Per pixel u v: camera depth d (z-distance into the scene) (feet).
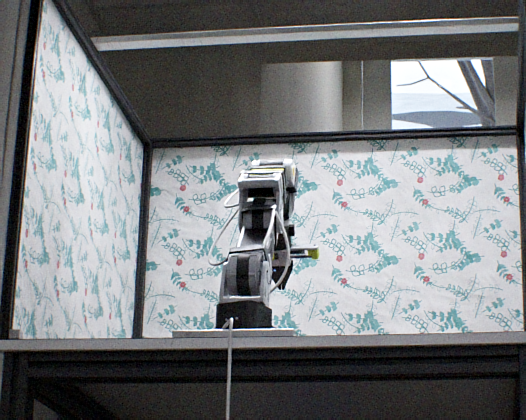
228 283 7.717
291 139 10.767
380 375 7.118
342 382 7.994
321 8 13.289
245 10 13.368
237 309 7.579
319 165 10.723
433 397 8.357
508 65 24.335
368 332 10.194
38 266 8.243
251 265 7.698
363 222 10.502
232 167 10.835
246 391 8.300
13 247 7.661
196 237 10.677
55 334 8.527
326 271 10.412
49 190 8.504
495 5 13.114
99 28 13.760
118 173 10.163
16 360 7.495
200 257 10.614
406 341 7.117
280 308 10.368
